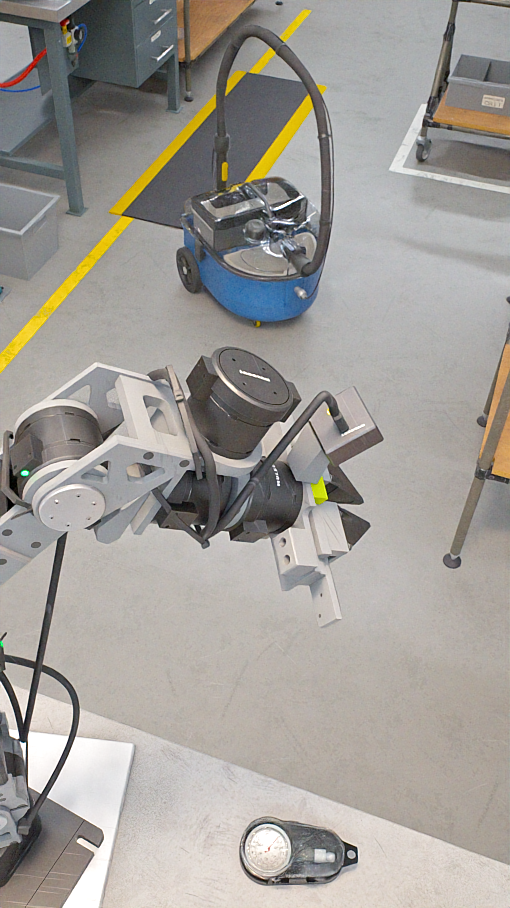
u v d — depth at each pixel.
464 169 3.809
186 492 0.576
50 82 3.256
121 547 2.297
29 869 0.912
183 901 0.916
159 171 3.703
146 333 2.938
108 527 0.584
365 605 2.189
